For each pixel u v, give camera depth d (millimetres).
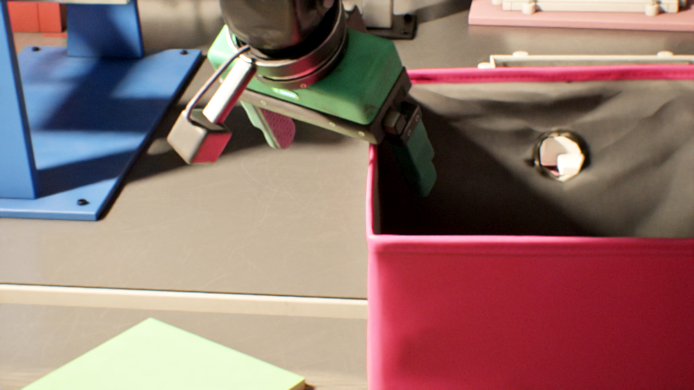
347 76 855
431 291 781
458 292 781
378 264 778
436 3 2152
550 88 1023
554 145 1521
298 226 1449
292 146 1644
